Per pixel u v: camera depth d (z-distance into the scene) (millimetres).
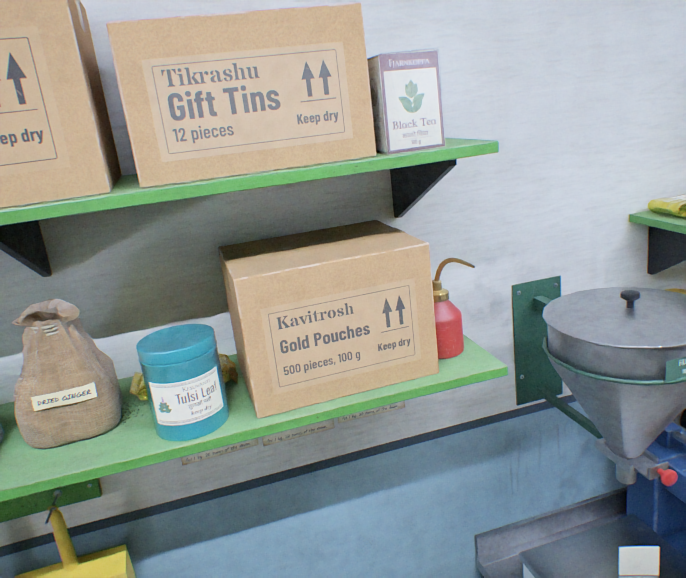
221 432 868
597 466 1484
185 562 1227
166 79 745
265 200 1094
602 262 1339
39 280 1019
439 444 1334
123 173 1016
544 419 1401
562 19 1172
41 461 847
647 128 1288
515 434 1388
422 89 835
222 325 1128
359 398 918
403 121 839
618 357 930
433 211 1194
